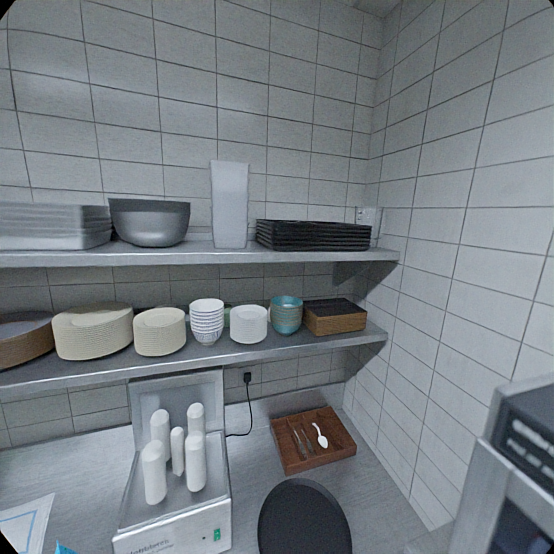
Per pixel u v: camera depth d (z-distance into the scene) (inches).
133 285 36.75
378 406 43.86
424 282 33.97
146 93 32.19
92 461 39.73
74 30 28.82
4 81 27.87
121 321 30.69
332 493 38.09
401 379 38.50
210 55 33.51
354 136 42.74
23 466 36.61
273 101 37.33
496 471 14.08
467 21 27.80
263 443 45.76
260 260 29.86
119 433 40.13
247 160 38.03
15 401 35.21
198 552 29.25
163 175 34.85
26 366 27.26
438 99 31.24
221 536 29.86
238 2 33.24
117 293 36.29
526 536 15.39
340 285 48.67
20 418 35.88
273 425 47.37
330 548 31.74
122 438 40.48
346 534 33.07
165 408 34.15
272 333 37.50
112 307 33.41
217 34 33.25
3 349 26.39
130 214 25.68
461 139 28.65
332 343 36.19
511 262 24.40
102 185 32.84
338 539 32.64
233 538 32.36
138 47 30.95
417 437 35.91
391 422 40.87
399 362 38.80
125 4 29.73
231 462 41.99
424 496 35.16
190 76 33.30
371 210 44.12
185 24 31.94
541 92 22.03
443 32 30.48
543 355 22.40
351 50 39.36
